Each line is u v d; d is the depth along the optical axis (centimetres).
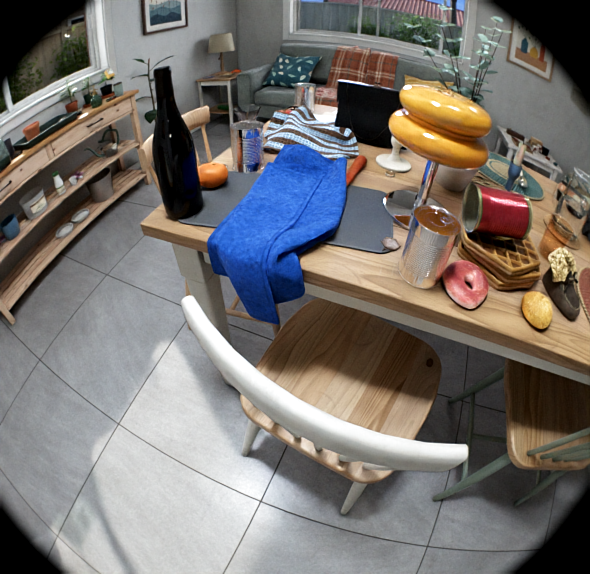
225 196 64.6
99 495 84.1
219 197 64.4
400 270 50.4
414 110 42.3
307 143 78.5
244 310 141.1
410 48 222.9
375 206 62.9
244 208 58.6
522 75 185.5
